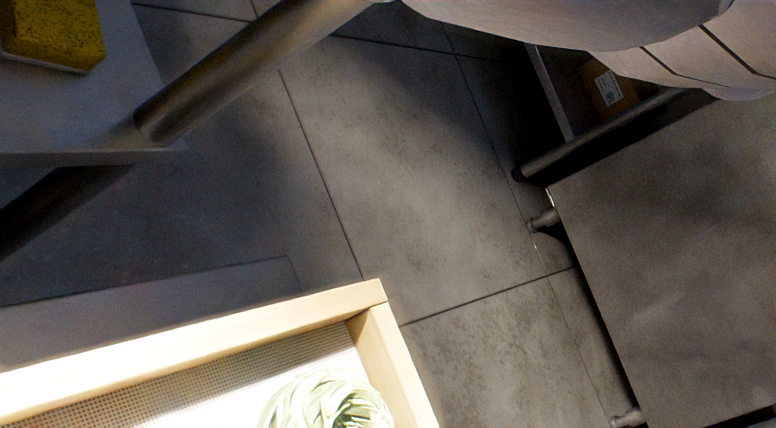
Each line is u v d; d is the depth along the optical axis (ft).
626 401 7.374
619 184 6.328
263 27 1.918
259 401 1.588
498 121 7.372
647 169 6.224
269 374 1.633
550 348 6.623
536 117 8.079
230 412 1.525
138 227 3.887
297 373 1.693
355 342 1.859
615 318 6.465
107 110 2.069
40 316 1.489
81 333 1.540
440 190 6.162
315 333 1.776
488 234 6.494
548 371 6.463
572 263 7.523
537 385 6.254
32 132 1.880
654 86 7.889
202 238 4.172
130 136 2.097
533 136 7.858
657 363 6.365
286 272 2.027
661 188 6.196
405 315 5.271
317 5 1.856
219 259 4.211
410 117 6.200
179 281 1.761
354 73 5.815
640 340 6.400
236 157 4.576
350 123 5.556
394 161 5.813
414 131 6.173
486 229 6.498
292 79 5.228
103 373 1.263
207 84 2.014
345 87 5.664
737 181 5.960
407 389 1.826
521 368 6.159
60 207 2.320
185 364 1.411
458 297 5.831
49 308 1.508
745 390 6.108
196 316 1.763
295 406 1.527
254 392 1.587
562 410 6.416
